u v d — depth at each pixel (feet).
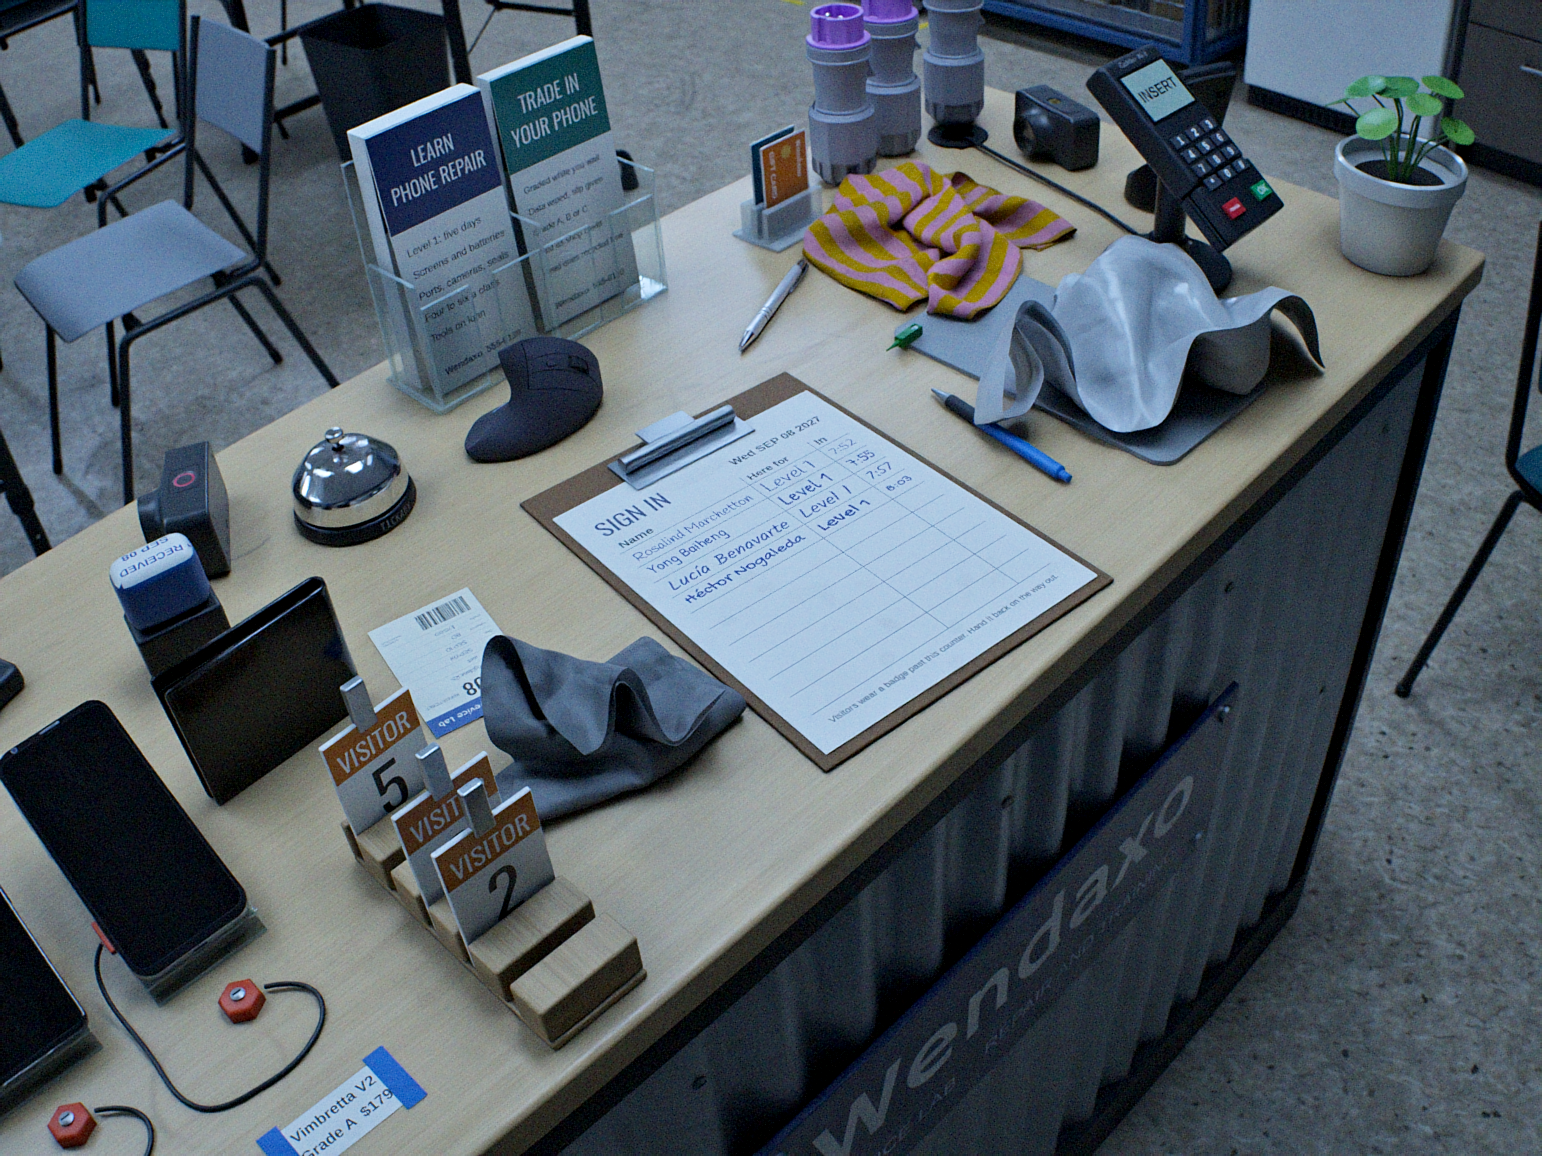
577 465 3.297
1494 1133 5.024
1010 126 4.582
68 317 7.546
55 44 16.423
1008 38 13.632
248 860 2.470
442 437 3.421
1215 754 3.894
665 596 2.917
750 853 2.432
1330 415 3.340
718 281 3.898
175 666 2.422
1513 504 5.772
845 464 3.212
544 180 3.544
